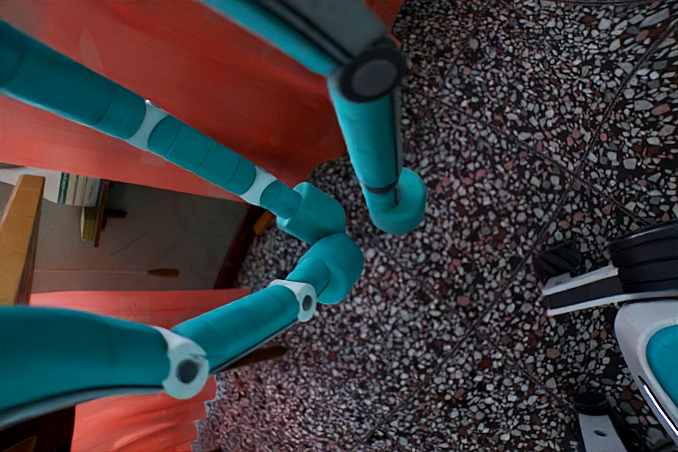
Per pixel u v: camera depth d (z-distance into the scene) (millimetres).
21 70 51
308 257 120
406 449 705
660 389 190
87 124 68
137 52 410
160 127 88
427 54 788
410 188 120
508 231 635
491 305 640
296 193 129
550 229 578
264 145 798
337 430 848
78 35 346
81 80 59
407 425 716
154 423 1076
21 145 409
